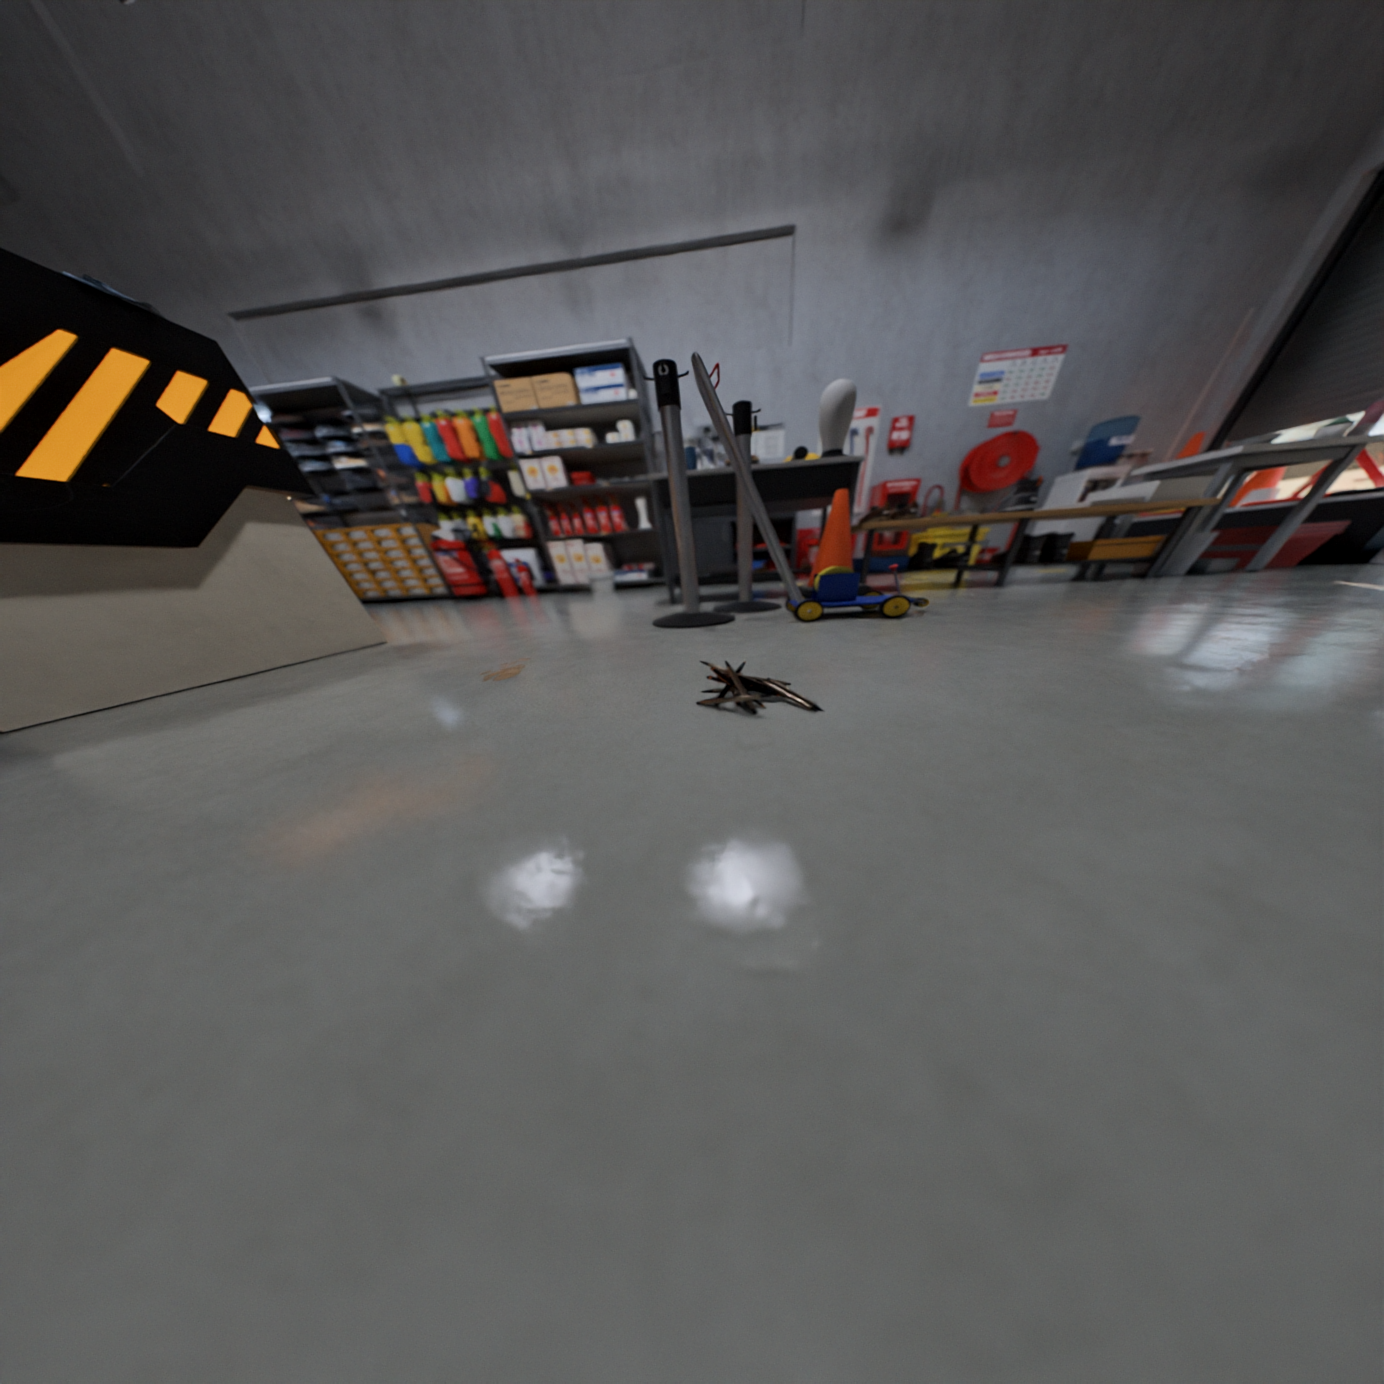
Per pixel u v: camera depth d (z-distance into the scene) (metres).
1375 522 1.743
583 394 2.587
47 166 2.376
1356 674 0.510
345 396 2.671
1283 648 0.638
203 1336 0.105
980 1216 0.116
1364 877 0.219
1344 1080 0.140
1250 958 0.181
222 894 0.259
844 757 0.383
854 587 1.178
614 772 0.382
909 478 3.104
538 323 2.719
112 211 2.477
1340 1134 0.127
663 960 0.197
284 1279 0.113
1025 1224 0.114
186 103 2.229
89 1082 0.162
